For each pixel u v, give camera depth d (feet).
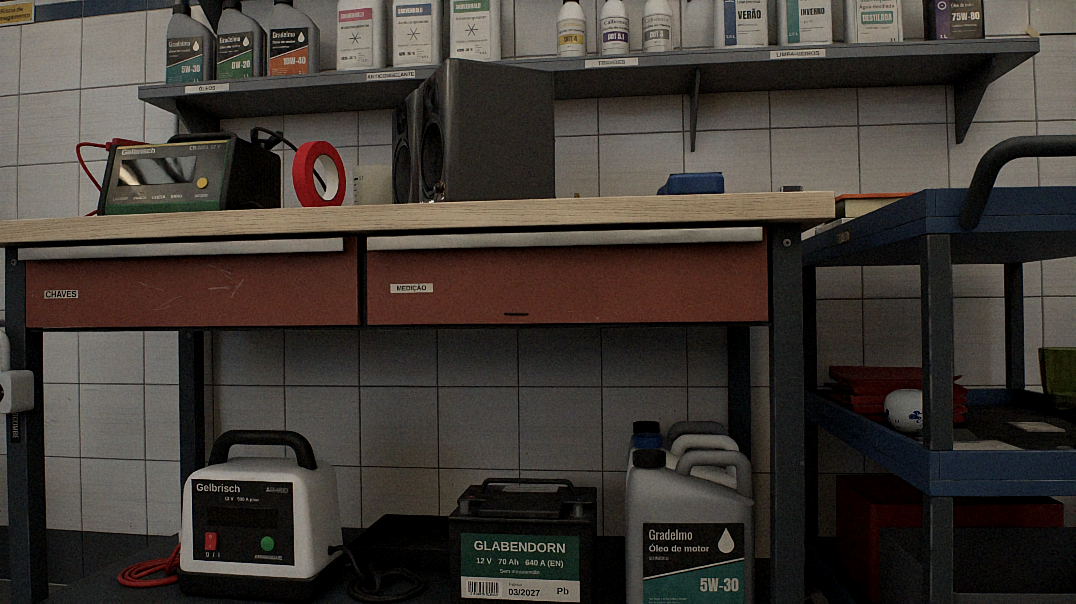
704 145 5.591
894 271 5.391
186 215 3.851
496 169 3.912
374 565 4.811
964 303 5.319
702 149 5.592
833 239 4.232
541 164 4.026
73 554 6.277
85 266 4.083
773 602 3.621
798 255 3.580
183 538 4.316
